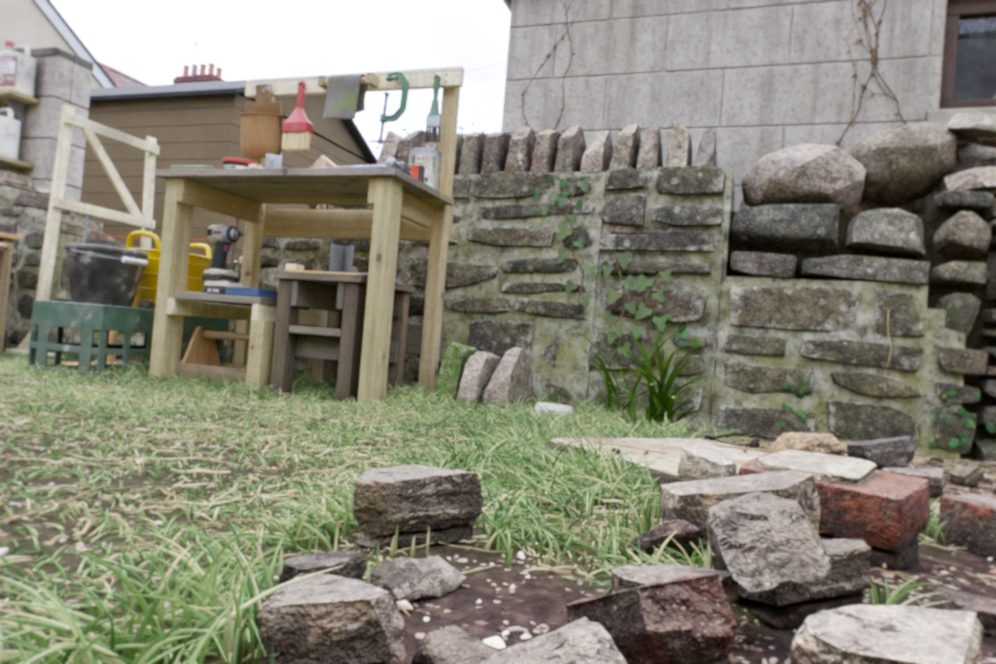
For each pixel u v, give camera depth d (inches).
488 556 28.19
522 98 115.11
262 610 16.57
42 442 44.89
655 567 23.41
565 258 91.99
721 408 81.91
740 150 103.28
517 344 93.38
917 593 27.57
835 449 59.58
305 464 42.12
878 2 98.10
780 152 85.24
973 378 78.09
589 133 110.99
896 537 30.62
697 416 83.76
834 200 81.64
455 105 91.79
